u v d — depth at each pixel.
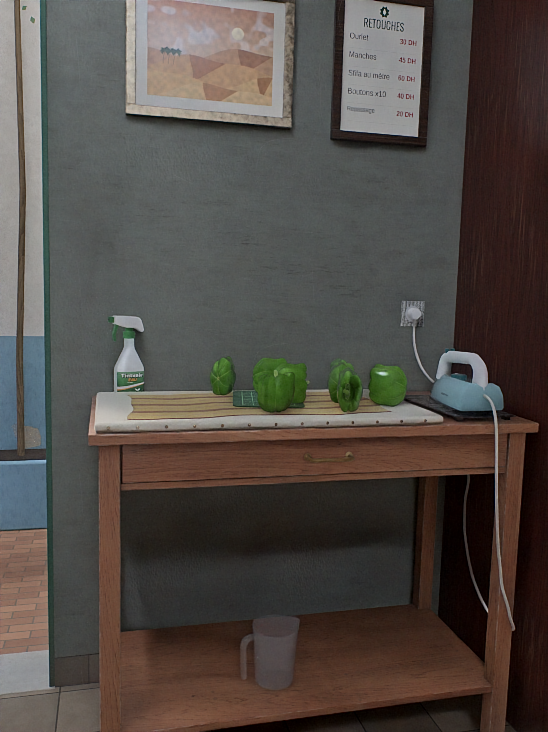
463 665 1.823
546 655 1.690
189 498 1.990
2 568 2.758
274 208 1.947
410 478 2.158
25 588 2.584
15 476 3.146
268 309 1.979
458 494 2.109
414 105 2.003
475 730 1.814
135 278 1.876
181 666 1.783
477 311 1.998
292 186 1.952
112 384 1.896
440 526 2.206
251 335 1.976
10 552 2.923
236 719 1.571
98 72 1.789
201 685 1.700
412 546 2.190
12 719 1.809
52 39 1.753
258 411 1.574
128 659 1.809
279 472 1.522
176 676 1.737
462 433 1.596
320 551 2.113
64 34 1.758
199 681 1.717
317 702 1.643
